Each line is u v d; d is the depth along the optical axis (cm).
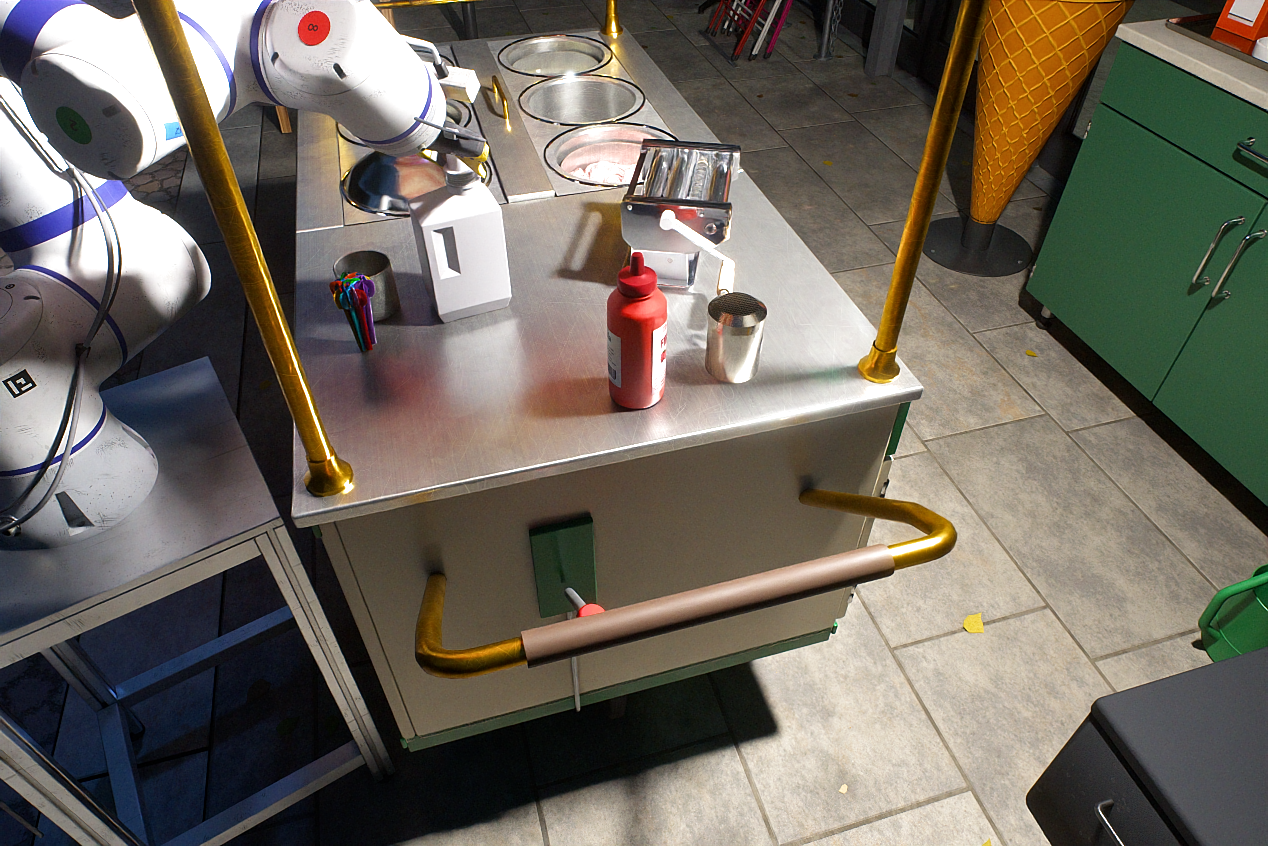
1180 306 204.8
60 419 96.6
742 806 155.5
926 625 184.1
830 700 171.1
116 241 101.7
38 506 96.8
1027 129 256.1
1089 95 398.0
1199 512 208.0
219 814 141.0
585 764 161.3
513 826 152.9
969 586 191.7
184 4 70.3
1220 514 207.5
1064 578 193.4
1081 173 226.9
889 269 288.2
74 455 99.7
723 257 111.4
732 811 154.9
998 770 160.5
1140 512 208.0
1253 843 115.7
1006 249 295.9
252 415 233.8
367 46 69.6
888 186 331.9
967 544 200.6
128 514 106.7
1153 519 206.4
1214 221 191.7
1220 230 185.5
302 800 156.3
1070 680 174.4
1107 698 131.6
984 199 280.5
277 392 241.0
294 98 74.8
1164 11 487.9
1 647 95.1
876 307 271.8
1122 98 209.5
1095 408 236.2
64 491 101.5
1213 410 201.4
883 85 407.0
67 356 95.9
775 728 166.7
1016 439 227.0
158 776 159.6
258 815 141.8
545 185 138.7
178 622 184.6
